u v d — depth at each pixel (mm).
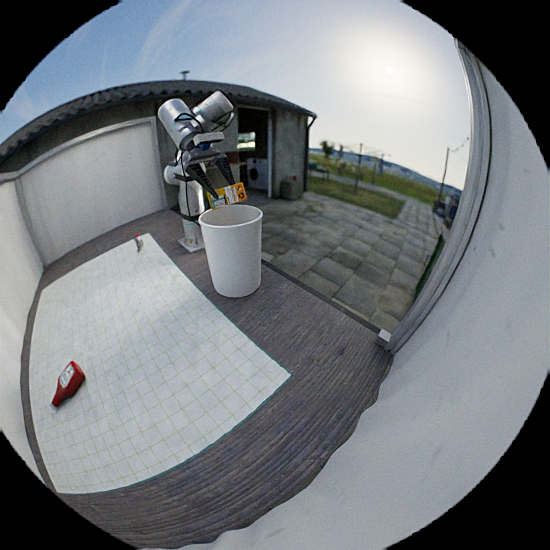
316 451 269
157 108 1601
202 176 461
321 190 5037
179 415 334
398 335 412
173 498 150
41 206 673
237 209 650
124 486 129
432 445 62
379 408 259
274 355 483
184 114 369
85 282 714
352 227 2938
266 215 3270
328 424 320
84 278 740
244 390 402
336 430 305
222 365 456
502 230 89
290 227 2870
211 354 482
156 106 1573
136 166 1180
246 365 458
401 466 74
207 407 360
